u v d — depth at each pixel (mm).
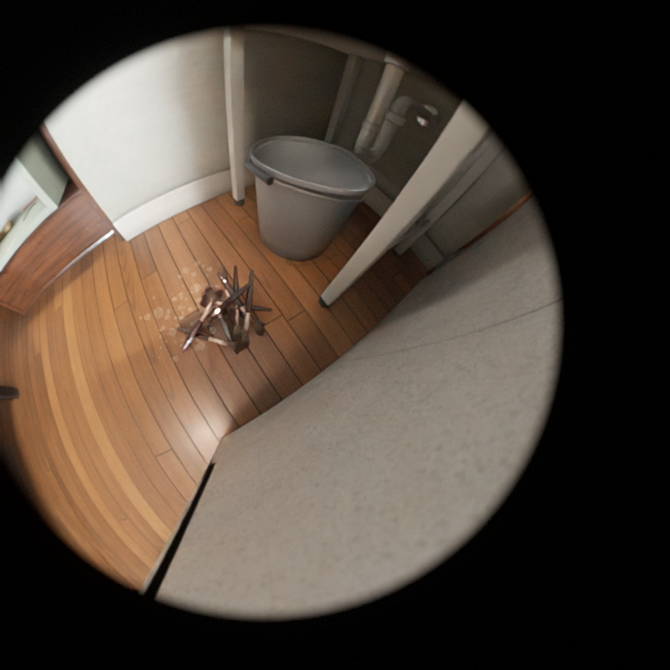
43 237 280
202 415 345
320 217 300
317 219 306
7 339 315
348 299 448
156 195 417
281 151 327
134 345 377
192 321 405
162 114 219
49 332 358
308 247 404
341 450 94
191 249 466
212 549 51
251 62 164
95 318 388
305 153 338
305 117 382
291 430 174
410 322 220
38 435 247
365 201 594
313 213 291
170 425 331
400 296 467
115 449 293
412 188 122
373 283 471
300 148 326
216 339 373
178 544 57
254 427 265
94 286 416
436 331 135
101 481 254
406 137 293
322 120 409
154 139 267
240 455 180
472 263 176
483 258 148
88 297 405
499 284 82
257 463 142
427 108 162
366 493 52
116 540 185
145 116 201
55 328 365
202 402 353
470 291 128
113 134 192
